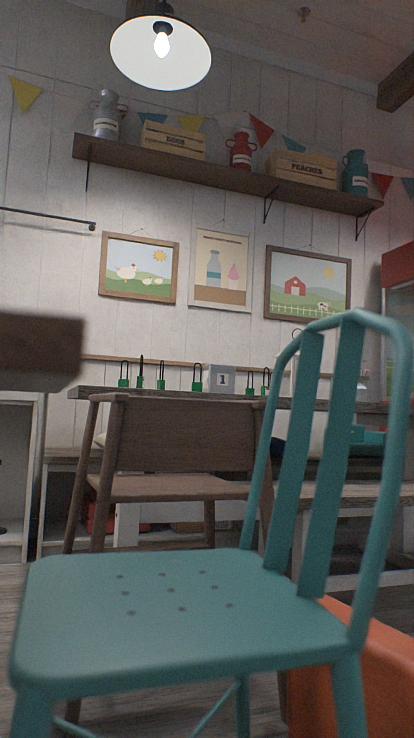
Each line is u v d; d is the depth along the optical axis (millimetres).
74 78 2645
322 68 3172
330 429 645
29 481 2052
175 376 2680
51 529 2272
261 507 1142
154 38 2015
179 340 2753
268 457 1139
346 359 659
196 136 2642
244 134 2791
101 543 965
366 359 3167
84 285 2596
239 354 2870
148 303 2706
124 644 477
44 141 2572
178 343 2750
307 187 2840
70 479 2512
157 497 1065
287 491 740
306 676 920
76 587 619
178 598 599
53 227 2561
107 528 2213
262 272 2954
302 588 618
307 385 762
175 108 2830
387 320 585
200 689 1183
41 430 2480
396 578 1625
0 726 1015
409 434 2256
